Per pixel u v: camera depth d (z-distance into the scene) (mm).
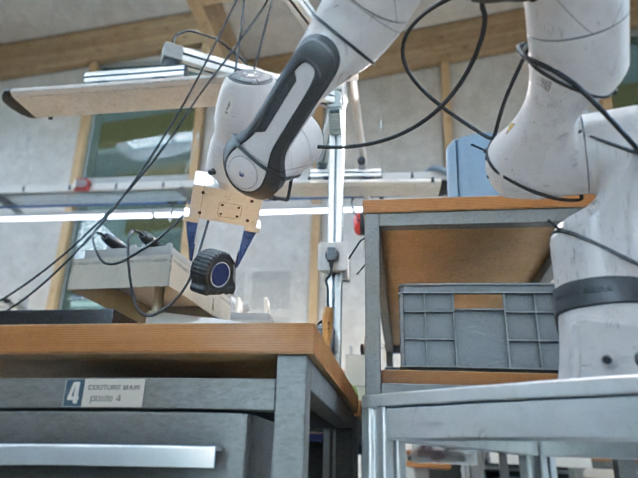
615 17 728
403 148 8380
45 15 9469
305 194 2435
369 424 801
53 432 832
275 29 8603
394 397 780
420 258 1491
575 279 789
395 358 7416
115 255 1330
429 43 8762
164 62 1646
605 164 822
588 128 840
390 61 8760
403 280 1665
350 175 2403
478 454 3932
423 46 8761
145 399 833
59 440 827
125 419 823
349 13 774
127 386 841
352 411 1492
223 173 1011
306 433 795
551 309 1177
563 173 848
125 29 9698
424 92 965
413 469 3874
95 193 6531
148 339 847
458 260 1495
